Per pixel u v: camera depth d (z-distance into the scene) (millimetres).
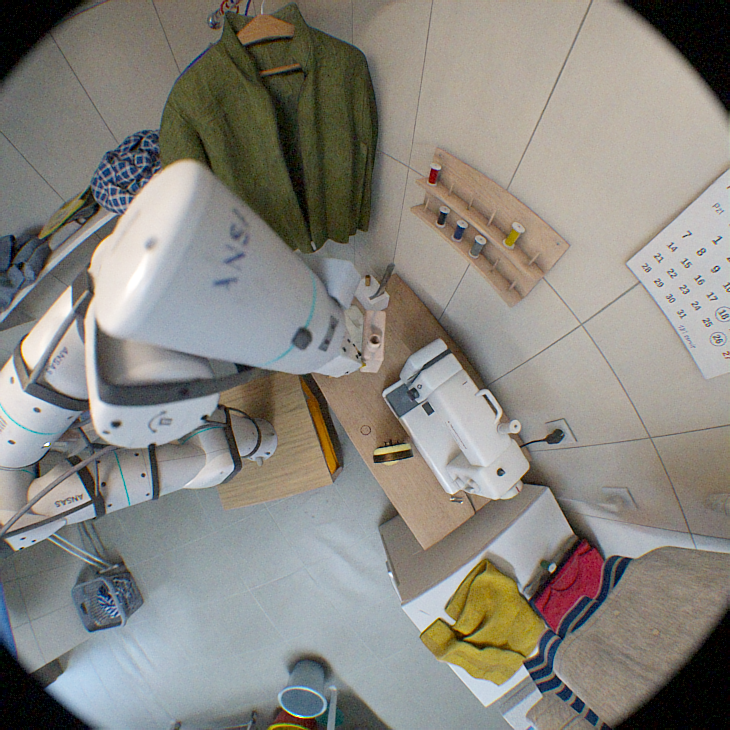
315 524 1265
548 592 392
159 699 583
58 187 384
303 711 582
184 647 837
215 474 403
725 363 124
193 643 862
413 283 914
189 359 134
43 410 126
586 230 272
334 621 1010
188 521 1228
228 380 161
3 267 295
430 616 445
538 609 376
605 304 301
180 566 1097
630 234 206
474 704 659
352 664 873
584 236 281
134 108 376
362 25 288
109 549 1066
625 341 287
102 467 244
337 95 365
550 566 430
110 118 351
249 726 539
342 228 764
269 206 605
